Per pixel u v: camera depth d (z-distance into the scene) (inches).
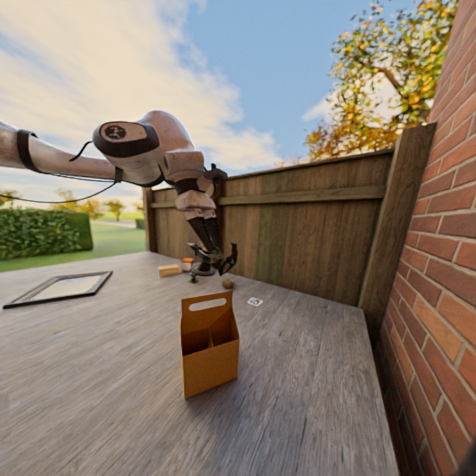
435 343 13.20
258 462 9.67
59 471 9.14
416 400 14.23
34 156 11.43
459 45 18.95
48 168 12.38
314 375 15.22
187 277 39.39
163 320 22.75
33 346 17.71
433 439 11.48
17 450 9.91
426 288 16.04
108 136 10.22
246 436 10.82
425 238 18.17
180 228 63.67
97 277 37.53
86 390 13.40
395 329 21.49
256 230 43.34
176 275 40.56
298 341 19.46
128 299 28.24
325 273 34.72
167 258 57.09
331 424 11.58
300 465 9.60
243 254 47.12
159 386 13.87
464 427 9.37
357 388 14.13
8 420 11.33
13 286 32.10
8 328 20.37
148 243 73.93
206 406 12.48
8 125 10.42
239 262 48.39
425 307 15.59
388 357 22.00
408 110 145.70
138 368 15.46
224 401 12.86
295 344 18.97
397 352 19.63
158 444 10.33
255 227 43.37
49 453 9.82
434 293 14.61
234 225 47.51
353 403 12.96
